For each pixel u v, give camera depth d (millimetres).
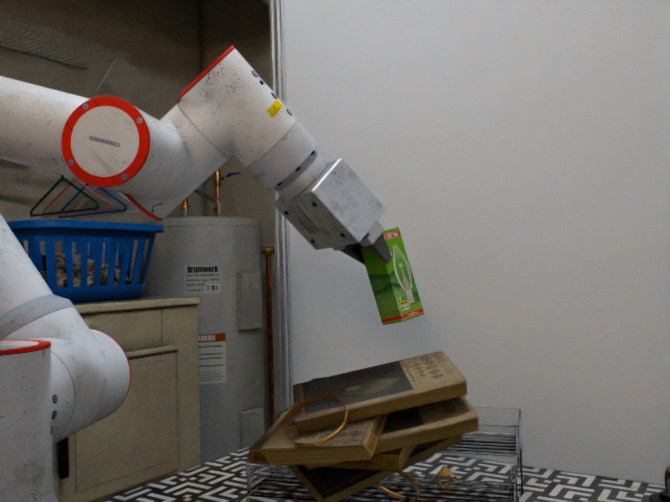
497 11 969
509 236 957
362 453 616
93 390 720
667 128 847
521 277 947
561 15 919
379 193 1073
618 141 879
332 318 1120
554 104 924
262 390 2863
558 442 918
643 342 861
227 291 2699
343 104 1111
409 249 1043
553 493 829
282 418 782
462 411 668
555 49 923
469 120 991
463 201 995
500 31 966
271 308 2928
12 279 742
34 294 750
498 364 964
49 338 721
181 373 2220
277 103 701
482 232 979
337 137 1117
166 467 2104
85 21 2835
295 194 724
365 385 713
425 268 1028
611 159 883
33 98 595
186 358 2241
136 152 570
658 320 851
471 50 990
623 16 876
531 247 940
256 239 2848
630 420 868
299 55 1160
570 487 849
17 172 2553
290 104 1170
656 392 852
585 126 901
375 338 1075
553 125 924
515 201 952
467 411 665
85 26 2834
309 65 1149
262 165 703
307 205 727
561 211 918
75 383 684
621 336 875
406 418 682
